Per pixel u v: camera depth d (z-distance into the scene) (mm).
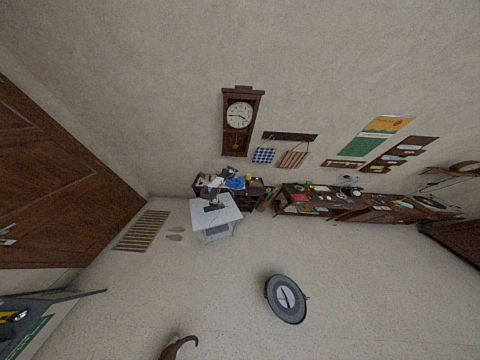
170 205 1880
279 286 974
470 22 520
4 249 692
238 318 914
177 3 517
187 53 638
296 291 953
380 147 1055
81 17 559
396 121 865
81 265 1087
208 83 740
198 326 870
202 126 974
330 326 904
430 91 720
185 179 1605
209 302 979
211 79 723
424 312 998
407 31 547
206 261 1235
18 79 697
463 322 960
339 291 1085
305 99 785
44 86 793
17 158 704
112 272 1114
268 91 759
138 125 993
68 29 590
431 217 1393
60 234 926
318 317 941
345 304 1013
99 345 781
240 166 1343
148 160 1335
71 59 680
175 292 1020
